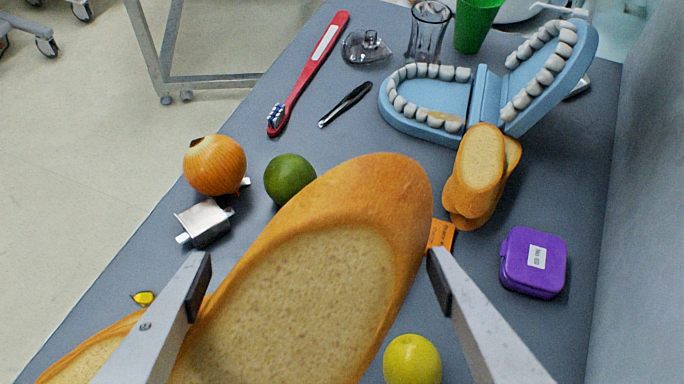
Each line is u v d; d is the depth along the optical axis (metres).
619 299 0.510
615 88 0.817
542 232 0.604
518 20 1.315
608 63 0.858
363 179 0.177
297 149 0.720
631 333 0.455
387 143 0.730
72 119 1.837
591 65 0.853
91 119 1.839
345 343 0.172
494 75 0.760
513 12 1.277
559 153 0.725
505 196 0.674
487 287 0.590
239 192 0.661
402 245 0.171
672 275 0.418
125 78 1.984
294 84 0.807
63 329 0.548
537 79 0.616
